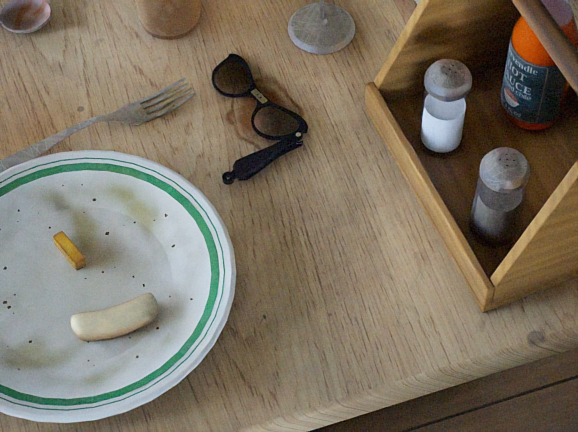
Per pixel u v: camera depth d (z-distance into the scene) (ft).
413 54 3.881
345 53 4.162
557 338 3.592
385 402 3.545
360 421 6.184
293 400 3.478
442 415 6.200
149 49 4.176
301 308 3.636
